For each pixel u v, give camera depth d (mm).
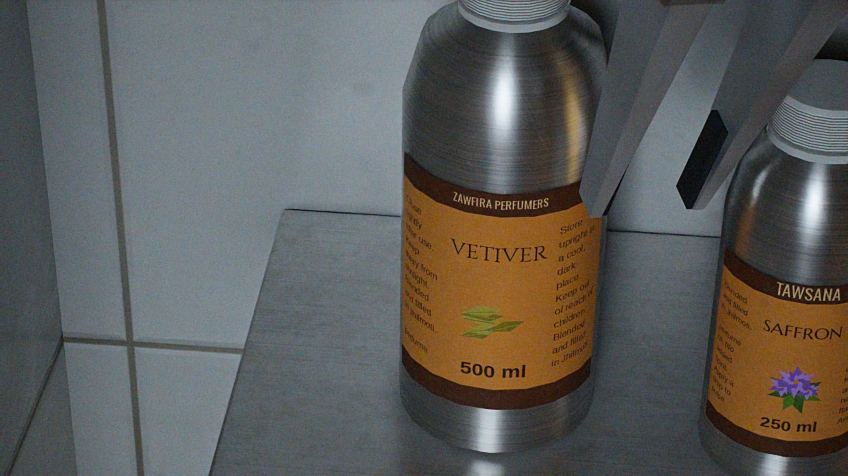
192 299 881
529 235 661
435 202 664
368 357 762
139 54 814
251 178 842
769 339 667
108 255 872
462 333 687
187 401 914
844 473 705
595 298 699
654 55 506
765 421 685
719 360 690
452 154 650
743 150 554
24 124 814
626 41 521
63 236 869
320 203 846
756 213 650
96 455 938
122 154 842
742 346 675
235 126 828
